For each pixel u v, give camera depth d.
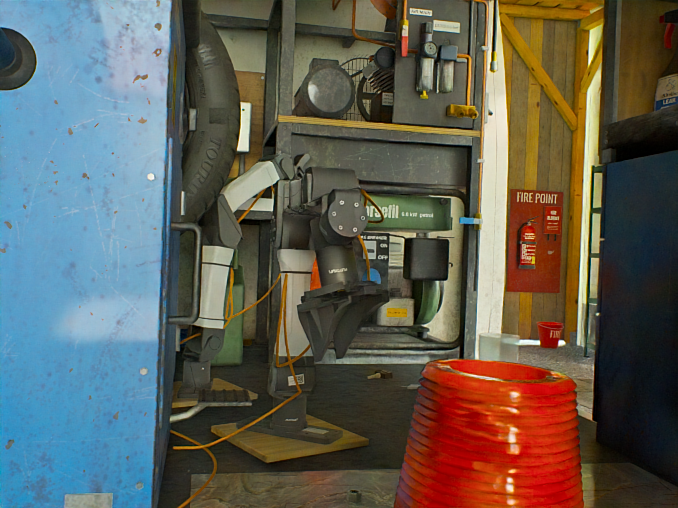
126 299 0.760
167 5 0.764
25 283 0.738
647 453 1.173
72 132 0.746
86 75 0.748
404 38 2.006
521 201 7.034
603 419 1.304
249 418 1.319
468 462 0.360
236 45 2.611
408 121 2.069
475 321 2.121
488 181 2.721
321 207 0.965
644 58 1.352
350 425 1.382
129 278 0.760
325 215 0.926
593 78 7.158
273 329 1.995
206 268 1.618
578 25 7.110
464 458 0.362
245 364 2.052
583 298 7.190
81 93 0.747
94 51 0.749
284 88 1.992
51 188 0.742
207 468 1.081
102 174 0.753
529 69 7.041
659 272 1.160
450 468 0.365
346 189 0.962
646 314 1.190
